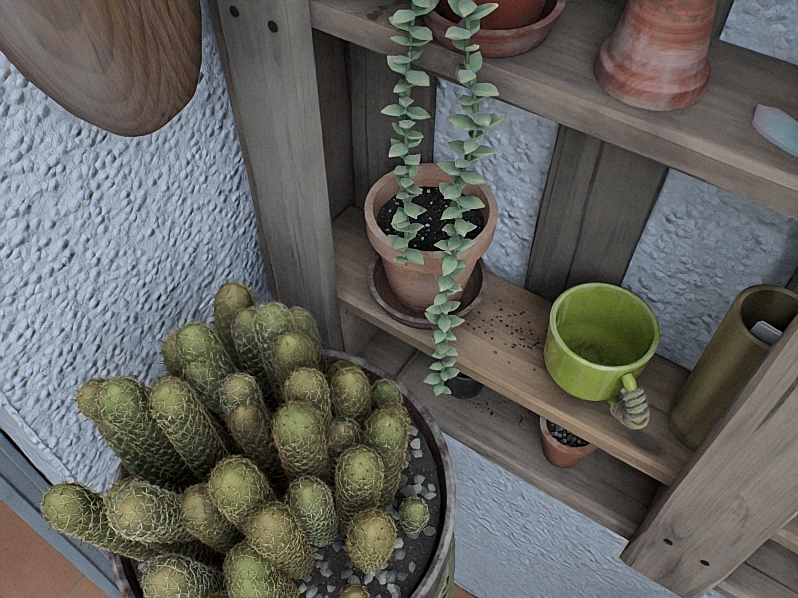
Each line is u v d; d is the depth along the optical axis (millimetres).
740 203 422
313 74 388
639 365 441
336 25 362
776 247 428
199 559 417
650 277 504
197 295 586
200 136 504
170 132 478
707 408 435
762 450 368
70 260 451
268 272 593
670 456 469
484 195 494
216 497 342
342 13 357
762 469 378
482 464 860
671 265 485
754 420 357
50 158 403
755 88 318
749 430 364
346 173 591
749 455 377
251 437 399
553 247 512
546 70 326
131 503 321
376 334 657
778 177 284
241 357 449
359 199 606
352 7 359
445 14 331
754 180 290
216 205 555
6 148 377
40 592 1225
